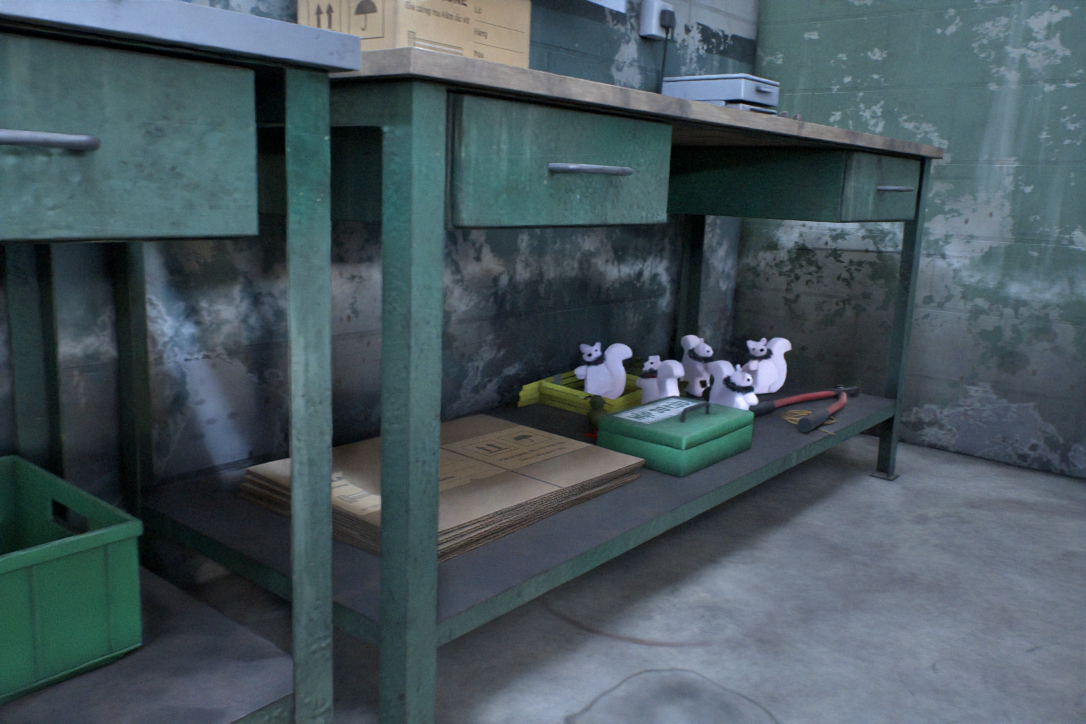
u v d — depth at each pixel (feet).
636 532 4.402
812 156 5.979
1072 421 7.646
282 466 4.661
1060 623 5.007
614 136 3.752
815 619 4.924
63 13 1.983
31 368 4.078
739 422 5.619
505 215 3.303
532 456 5.005
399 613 3.239
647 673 4.305
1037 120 7.537
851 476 7.465
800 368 9.137
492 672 4.257
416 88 2.875
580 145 3.584
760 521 6.355
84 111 2.115
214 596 4.908
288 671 2.995
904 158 6.555
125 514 3.003
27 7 1.927
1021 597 5.313
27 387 4.077
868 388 8.719
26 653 2.747
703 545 5.883
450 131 3.107
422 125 2.918
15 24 1.972
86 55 2.100
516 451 5.086
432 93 2.930
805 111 8.779
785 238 9.068
